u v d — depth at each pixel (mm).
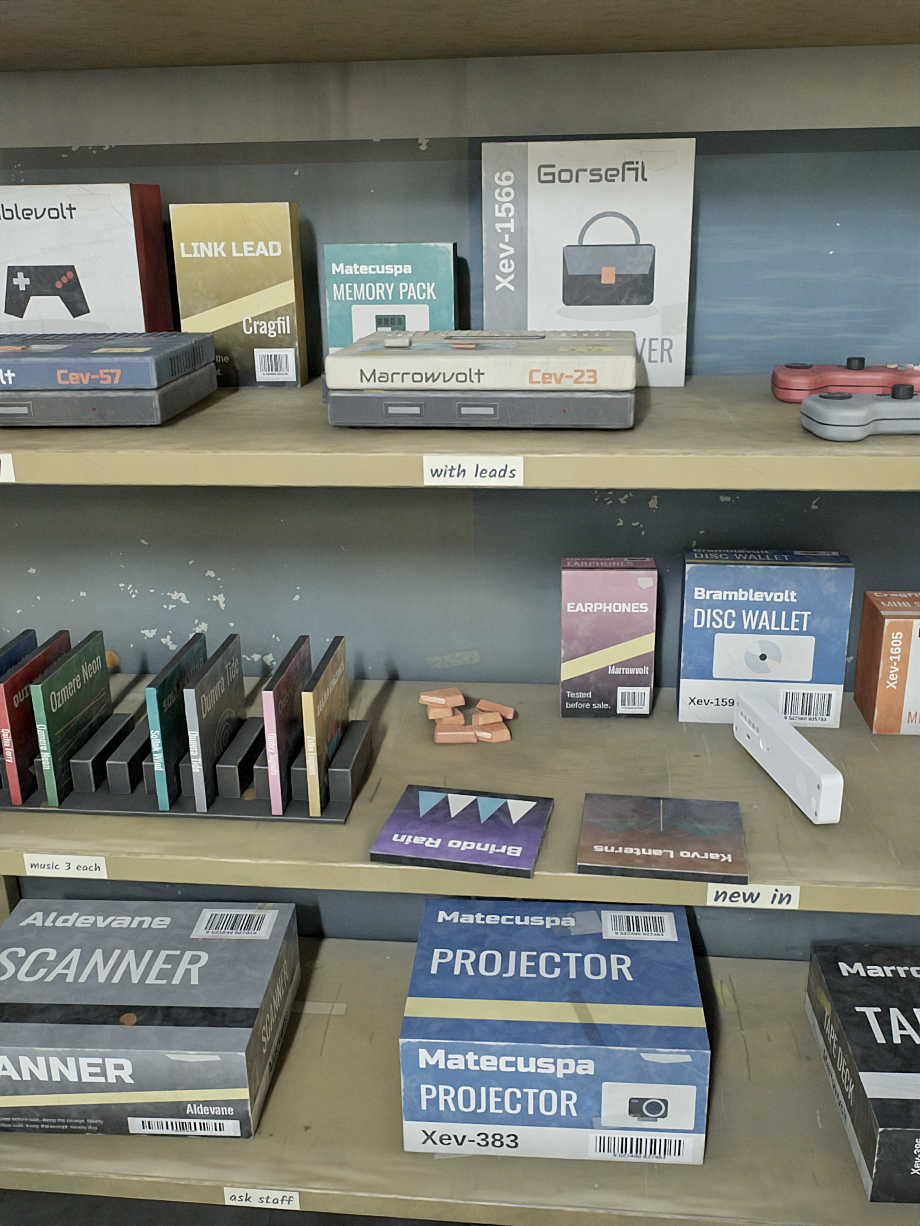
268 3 814
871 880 949
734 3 847
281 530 1328
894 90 1112
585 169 1080
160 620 1382
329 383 929
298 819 1052
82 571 1371
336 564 1335
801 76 1116
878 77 1110
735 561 1190
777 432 908
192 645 1126
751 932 1443
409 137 1171
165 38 971
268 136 1185
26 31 920
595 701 1250
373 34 969
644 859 966
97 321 1155
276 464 874
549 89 1143
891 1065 1138
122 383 947
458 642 1352
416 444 886
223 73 1169
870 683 1219
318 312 1240
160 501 1331
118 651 1402
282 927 1339
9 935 1333
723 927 1445
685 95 1132
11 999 1225
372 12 859
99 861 1012
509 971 1208
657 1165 1138
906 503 1244
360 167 1186
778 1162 1139
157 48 1030
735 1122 1189
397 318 1152
